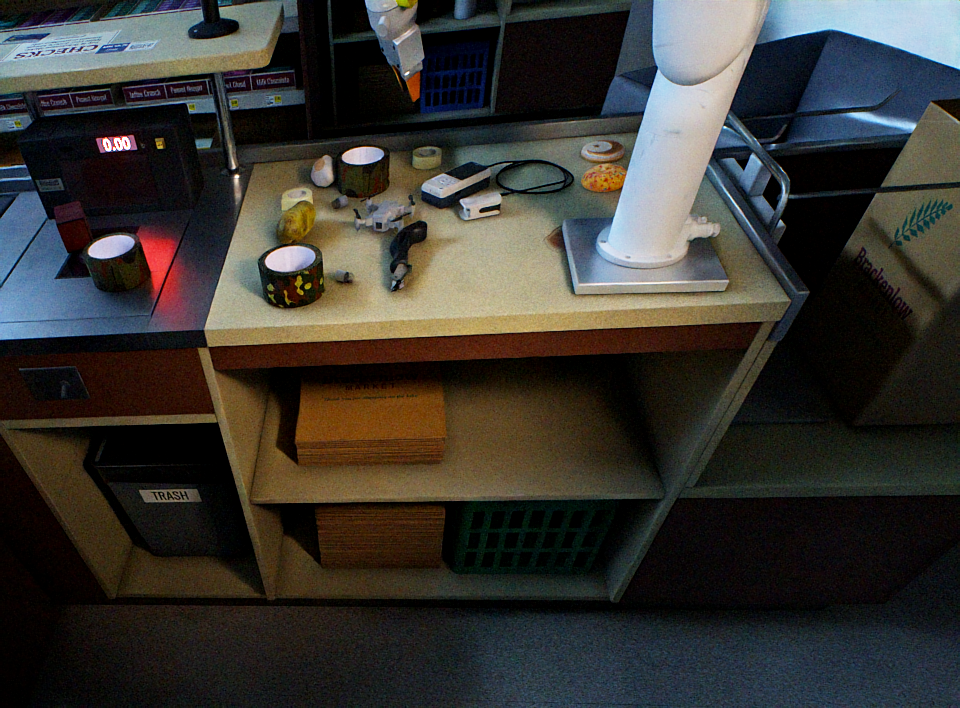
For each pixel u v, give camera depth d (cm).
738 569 130.4
